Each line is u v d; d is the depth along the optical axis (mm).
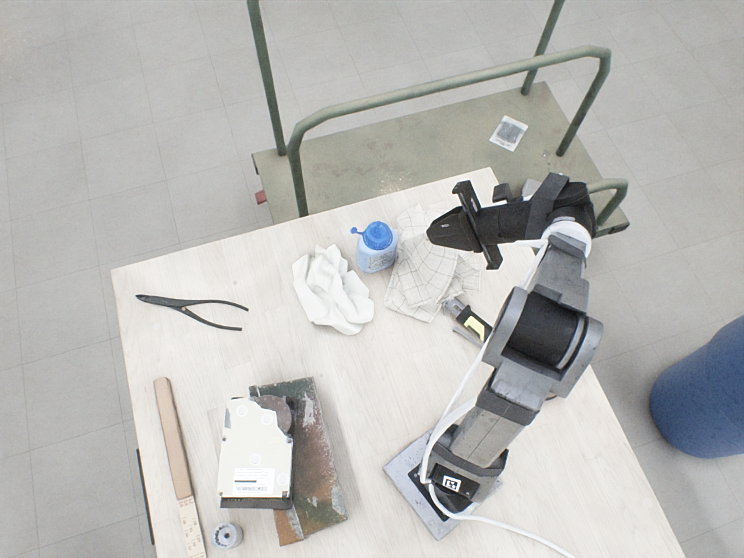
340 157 1918
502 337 526
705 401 1520
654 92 2401
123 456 1750
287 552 818
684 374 1636
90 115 2297
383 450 880
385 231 914
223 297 981
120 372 1859
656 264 2059
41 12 2537
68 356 1878
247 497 782
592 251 2077
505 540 830
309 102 2343
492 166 1914
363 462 872
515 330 520
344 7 2577
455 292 970
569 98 2377
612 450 886
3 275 1996
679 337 1944
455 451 662
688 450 1736
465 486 709
